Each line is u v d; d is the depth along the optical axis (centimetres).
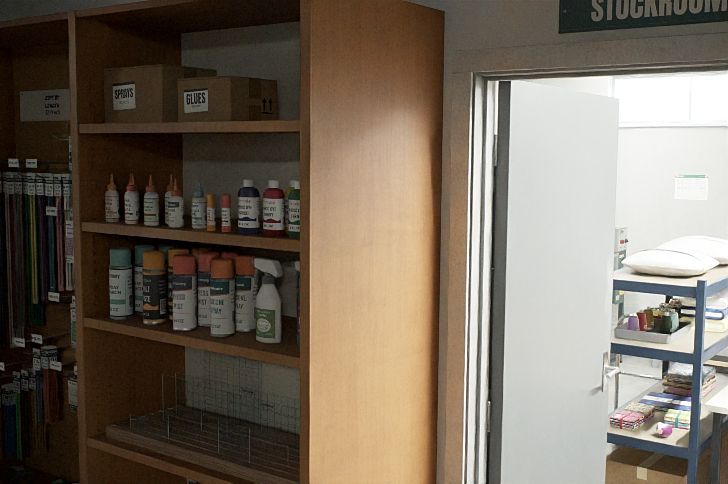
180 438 248.6
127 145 264.2
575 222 297.3
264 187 262.7
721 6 201.0
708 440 395.2
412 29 231.1
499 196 252.3
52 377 308.8
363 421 224.9
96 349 260.0
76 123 249.4
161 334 236.0
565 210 288.8
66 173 311.4
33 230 299.7
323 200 205.4
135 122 245.0
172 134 278.2
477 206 245.6
